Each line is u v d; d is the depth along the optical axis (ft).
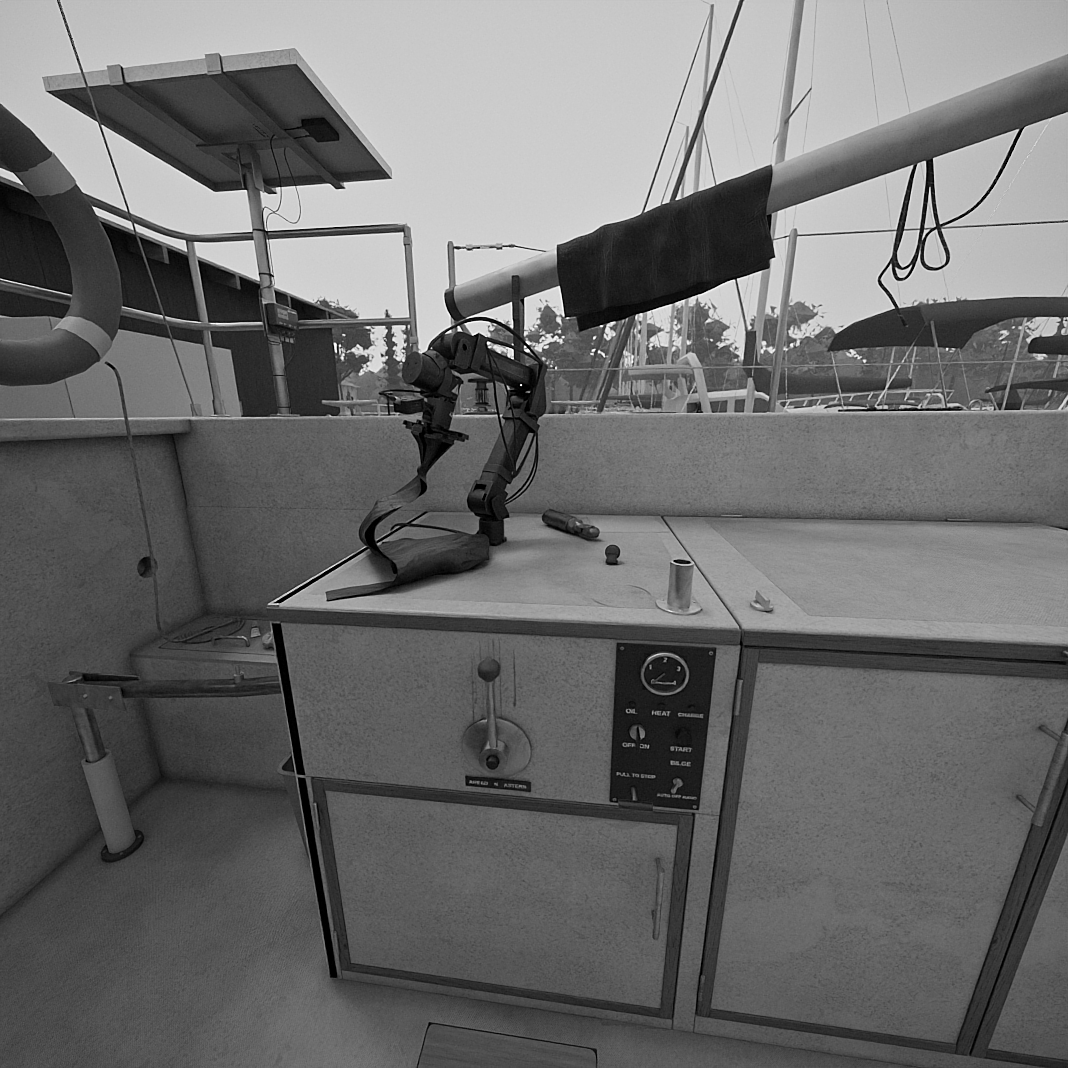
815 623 2.204
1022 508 4.144
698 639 2.209
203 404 7.618
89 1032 2.936
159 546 4.912
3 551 3.593
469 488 4.743
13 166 3.325
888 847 2.387
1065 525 4.137
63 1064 2.792
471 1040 2.884
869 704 2.199
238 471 5.028
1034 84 2.897
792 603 2.437
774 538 3.695
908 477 4.196
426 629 2.400
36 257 9.873
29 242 9.744
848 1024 2.729
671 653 2.231
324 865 2.938
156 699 4.724
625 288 4.009
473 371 3.121
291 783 3.798
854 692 2.193
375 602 2.495
